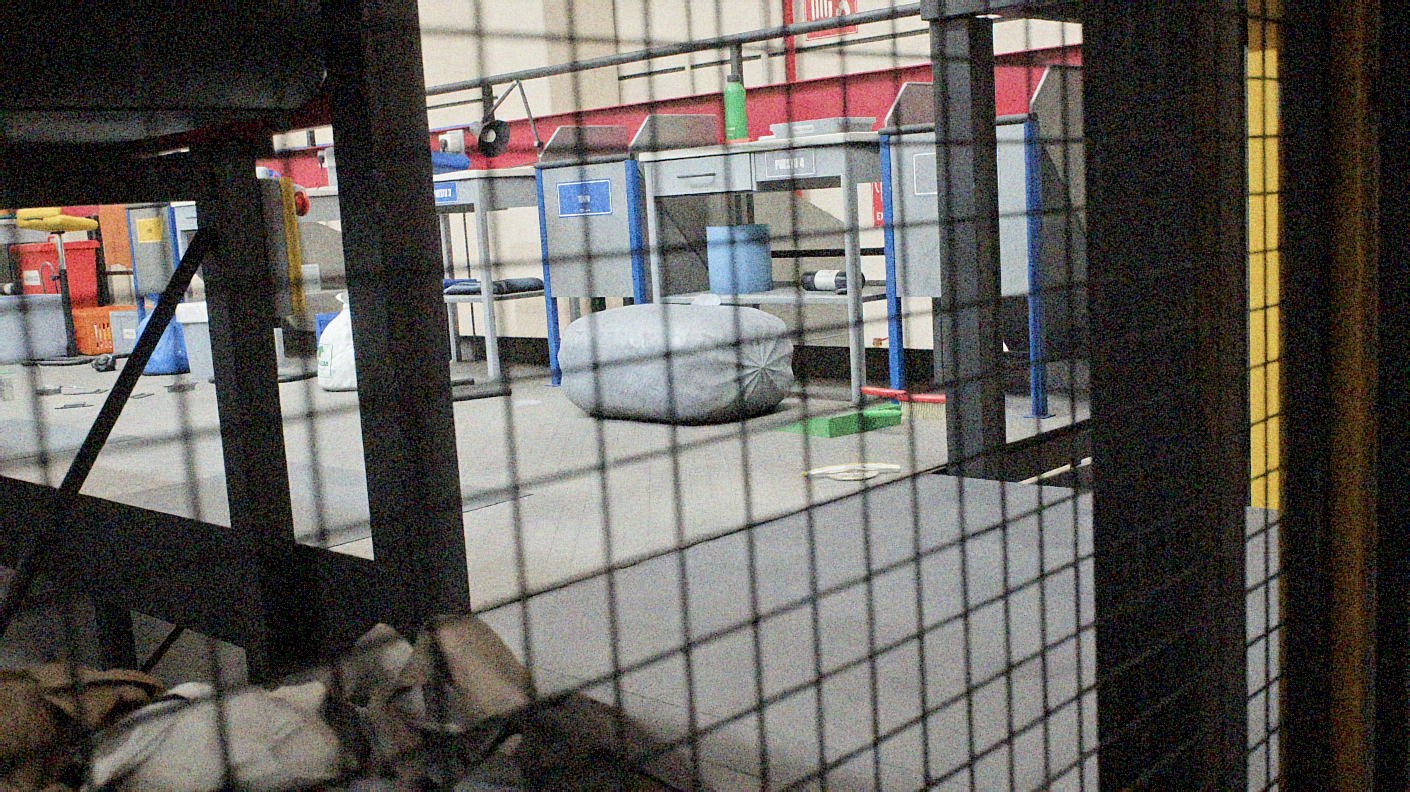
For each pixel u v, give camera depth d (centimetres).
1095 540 111.2
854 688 164.0
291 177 42.3
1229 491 94.7
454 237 852.0
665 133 442.3
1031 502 254.2
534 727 50.6
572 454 334.9
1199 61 101.1
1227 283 106.8
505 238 818.9
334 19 172.4
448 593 182.8
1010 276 346.1
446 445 181.3
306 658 215.4
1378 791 105.4
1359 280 99.5
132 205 662.9
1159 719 109.7
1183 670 107.7
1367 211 99.8
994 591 199.7
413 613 179.6
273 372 208.8
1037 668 166.8
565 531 254.3
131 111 170.6
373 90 170.5
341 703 44.6
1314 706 103.0
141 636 611.6
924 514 250.1
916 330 630.4
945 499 261.1
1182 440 105.0
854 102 428.0
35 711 122.7
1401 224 98.5
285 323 689.7
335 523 267.8
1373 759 107.5
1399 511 101.5
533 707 50.2
